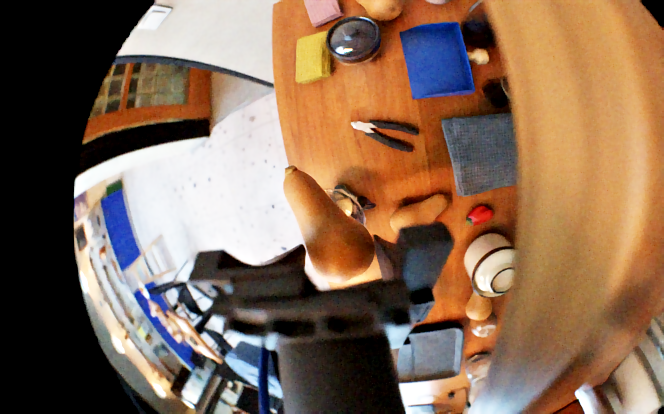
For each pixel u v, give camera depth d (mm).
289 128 340
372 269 453
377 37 225
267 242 1457
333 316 59
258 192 1303
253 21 286
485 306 429
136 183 1177
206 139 1118
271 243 1460
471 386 1043
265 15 287
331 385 52
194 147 1112
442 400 1134
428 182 381
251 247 1481
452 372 620
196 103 844
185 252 1561
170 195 1286
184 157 1152
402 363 584
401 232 75
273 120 1117
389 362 72
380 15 227
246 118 1094
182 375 1588
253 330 55
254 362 869
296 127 340
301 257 163
